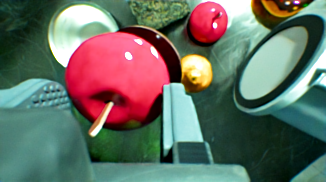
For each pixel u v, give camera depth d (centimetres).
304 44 23.3
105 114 9.0
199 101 37.7
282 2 31.3
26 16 33.6
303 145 40.4
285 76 23.5
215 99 37.8
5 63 35.0
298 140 40.2
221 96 37.7
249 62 34.4
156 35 13.3
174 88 8.4
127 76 9.3
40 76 35.6
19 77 35.5
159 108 11.0
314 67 20.5
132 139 38.7
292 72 22.3
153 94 10.1
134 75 9.4
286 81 22.5
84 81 9.6
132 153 39.4
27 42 34.4
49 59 35.0
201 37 30.4
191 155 5.0
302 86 21.1
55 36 30.9
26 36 34.2
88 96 9.8
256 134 39.6
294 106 24.6
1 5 30.7
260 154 40.5
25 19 33.7
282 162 41.1
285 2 31.2
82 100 10.0
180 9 31.9
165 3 31.7
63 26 31.9
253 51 34.3
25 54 34.7
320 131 27.0
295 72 21.8
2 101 7.0
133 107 9.8
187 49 35.6
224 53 36.0
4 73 35.3
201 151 5.2
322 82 21.0
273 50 28.8
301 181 142.3
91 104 10.2
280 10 32.2
